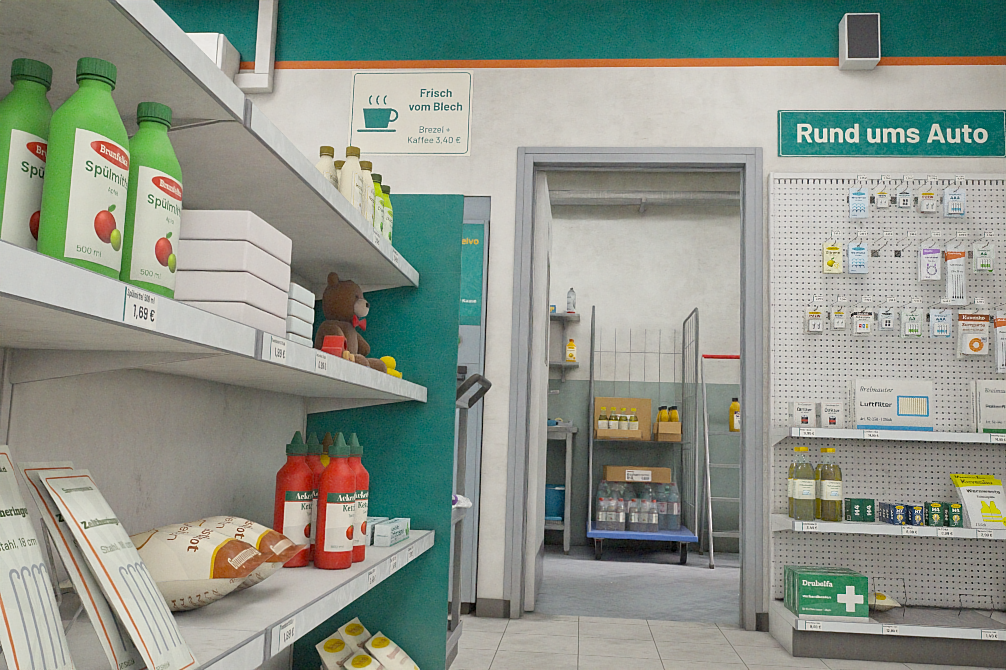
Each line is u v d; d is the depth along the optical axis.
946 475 3.693
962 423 3.712
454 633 2.481
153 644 0.815
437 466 2.249
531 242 4.084
